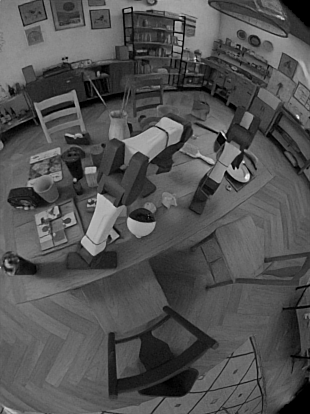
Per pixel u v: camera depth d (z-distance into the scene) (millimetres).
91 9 1212
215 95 2919
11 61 1575
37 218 689
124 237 638
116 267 572
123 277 825
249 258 768
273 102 1502
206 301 1042
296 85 869
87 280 564
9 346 912
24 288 555
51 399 625
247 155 813
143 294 769
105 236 446
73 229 666
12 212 740
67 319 1080
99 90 2474
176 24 1621
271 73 1282
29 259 616
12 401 514
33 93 1950
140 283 800
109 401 639
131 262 586
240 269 747
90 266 512
